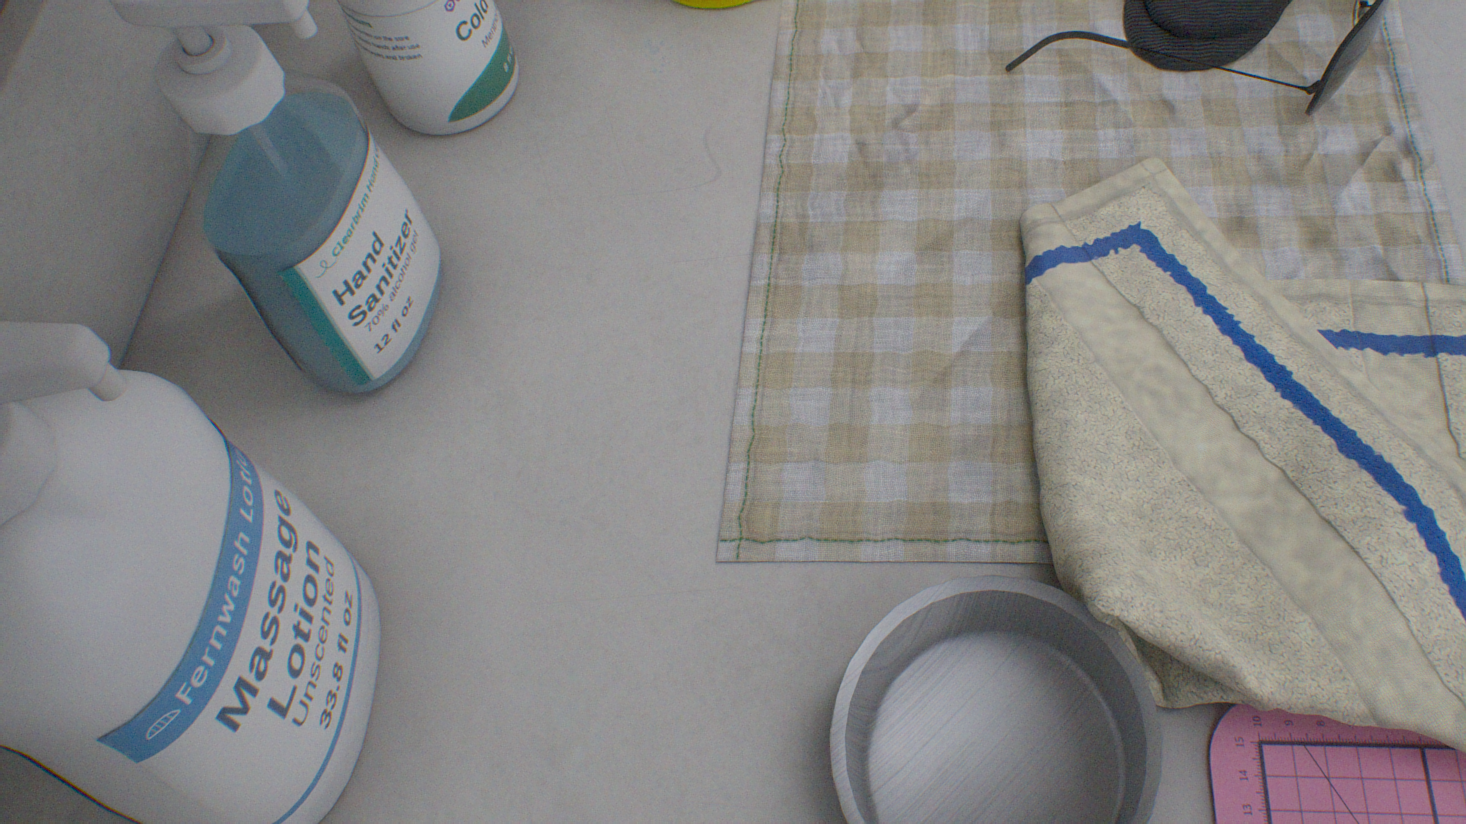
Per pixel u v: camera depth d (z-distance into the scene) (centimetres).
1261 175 53.7
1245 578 42.7
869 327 50.9
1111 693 41.5
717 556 46.2
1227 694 40.7
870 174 54.9
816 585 45.5
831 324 51.0
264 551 37.6
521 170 56.1
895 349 50.3
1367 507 43.1
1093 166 54.4
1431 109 55.1
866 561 45.8
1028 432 48.1
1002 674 43.3
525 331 51.8
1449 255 51.1
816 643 44.4
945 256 52.4
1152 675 42.3
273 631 37.7
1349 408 46.1
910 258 52.5
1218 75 56.7
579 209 54.8
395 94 55.4
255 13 38.0
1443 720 39.3
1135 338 48.5
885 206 53.9
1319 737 41.6
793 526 46.6
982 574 45.4
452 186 55.9
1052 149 55.0
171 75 40.5
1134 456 46.0
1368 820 40.3
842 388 49.5
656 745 42.9
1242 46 56.9
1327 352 48.2
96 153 50.4
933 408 48.8
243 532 36.7
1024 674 43.2
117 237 51.6
